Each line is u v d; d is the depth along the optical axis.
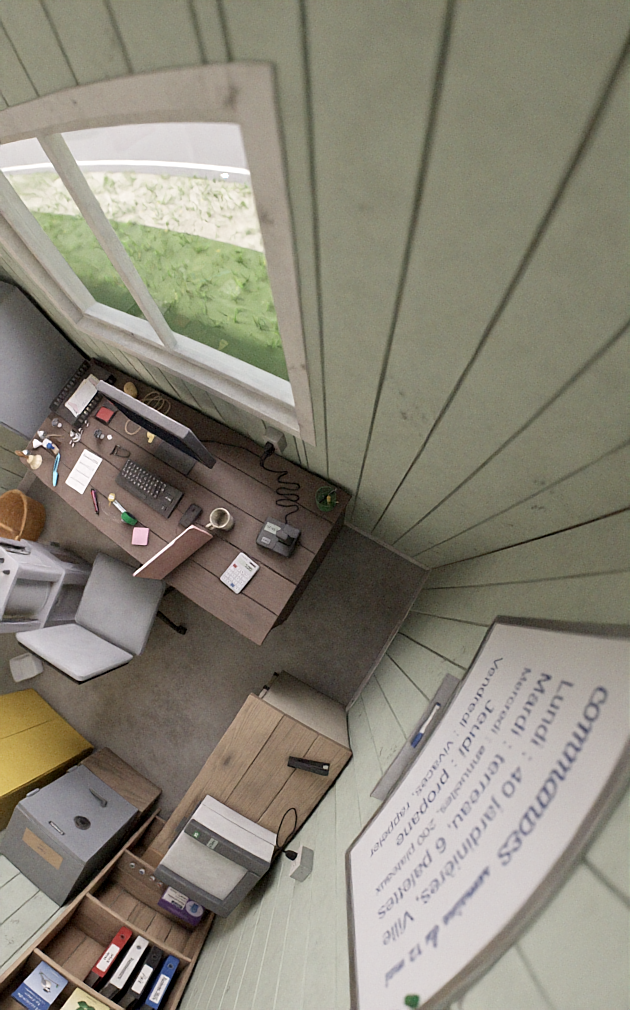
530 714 0.520
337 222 0.400
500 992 0.172
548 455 0.596
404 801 0.695
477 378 0.539
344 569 2.167
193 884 0.953
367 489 1.387
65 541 2.263
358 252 0.433
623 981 0.099
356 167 0.311
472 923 0.285
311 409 0.989
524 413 0.543
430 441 0.807
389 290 0.472
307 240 0.454
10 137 0.437
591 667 0.447
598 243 0.248
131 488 1.526
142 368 1.525
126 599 1.707
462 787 0.550
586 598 0.570
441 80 0.190
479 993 0.187
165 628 2.103
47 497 2.353
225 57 0.217
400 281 0.452
